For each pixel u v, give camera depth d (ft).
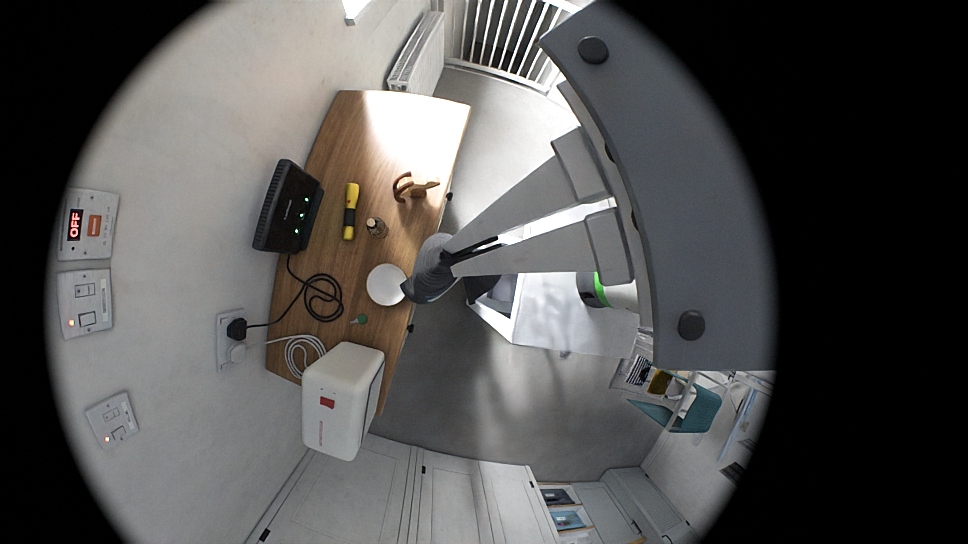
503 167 3.754
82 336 0.276
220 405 1.361
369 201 1.621
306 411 1.171
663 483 3.188
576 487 4.414
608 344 1.613
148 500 0.480
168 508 0.624
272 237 1.306
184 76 0.319
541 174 0.187
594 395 4.338
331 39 0.941
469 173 3.850
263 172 1.215
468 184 3.893
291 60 0.813
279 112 1.043
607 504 3.566
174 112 0.402
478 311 3.072
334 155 1.573
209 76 0.437
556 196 0.185
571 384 4.349
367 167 1.574
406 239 1.648
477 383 4.531
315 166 1.601
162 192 0.567
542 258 0.232
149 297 0.663
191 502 0.877
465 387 4.569
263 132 1.022
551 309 1.623
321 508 2.660
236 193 1.068
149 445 0.627
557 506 3.769
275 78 0.818
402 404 4.764
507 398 4.532
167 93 0.303
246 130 0.887
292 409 2.817
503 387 4.497
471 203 3.955
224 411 1.414
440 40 2.132
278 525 2.051
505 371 4.435
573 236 0.188
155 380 0.737
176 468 0.816
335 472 3.519
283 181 1.176
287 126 1.192
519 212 0.232
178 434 0.892
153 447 0.656
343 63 1.266
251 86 0.710
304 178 1.363
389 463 4.180
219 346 1.270
